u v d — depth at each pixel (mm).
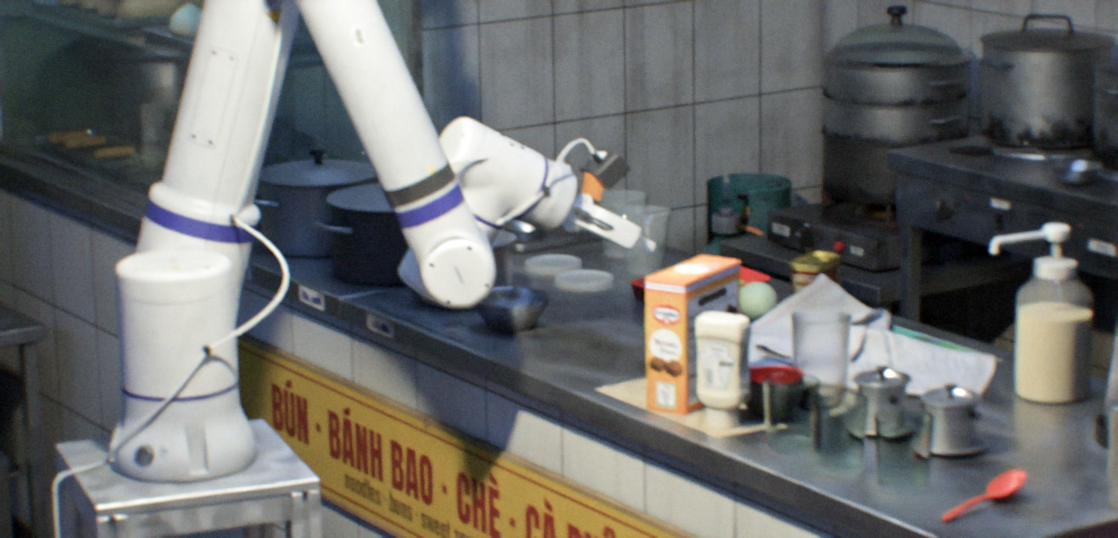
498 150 3816
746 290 4044
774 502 3397
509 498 3926
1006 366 3803
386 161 3662
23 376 5188
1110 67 5435
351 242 4320
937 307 6458
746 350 3507
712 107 6533
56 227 5237
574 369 3827
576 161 6343
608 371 3814
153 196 3804
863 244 5855
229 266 3675
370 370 4245
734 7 6513
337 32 3611
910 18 6389
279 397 4509
